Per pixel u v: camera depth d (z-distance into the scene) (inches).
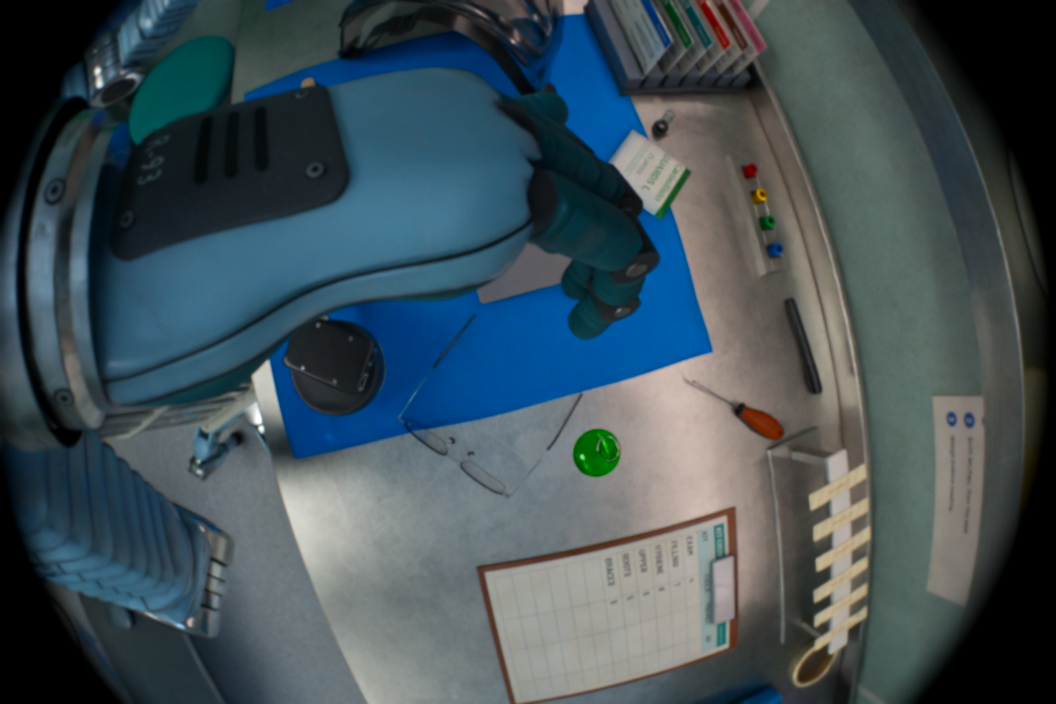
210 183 2.24
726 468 21.43
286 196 2.42
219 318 2.35
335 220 2.56
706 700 20.79
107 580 4.71
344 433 20.26
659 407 21.33
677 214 21.85
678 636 20.72
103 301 2.00
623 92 21.60
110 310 2.02
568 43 21.96
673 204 21.86
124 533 4.92
